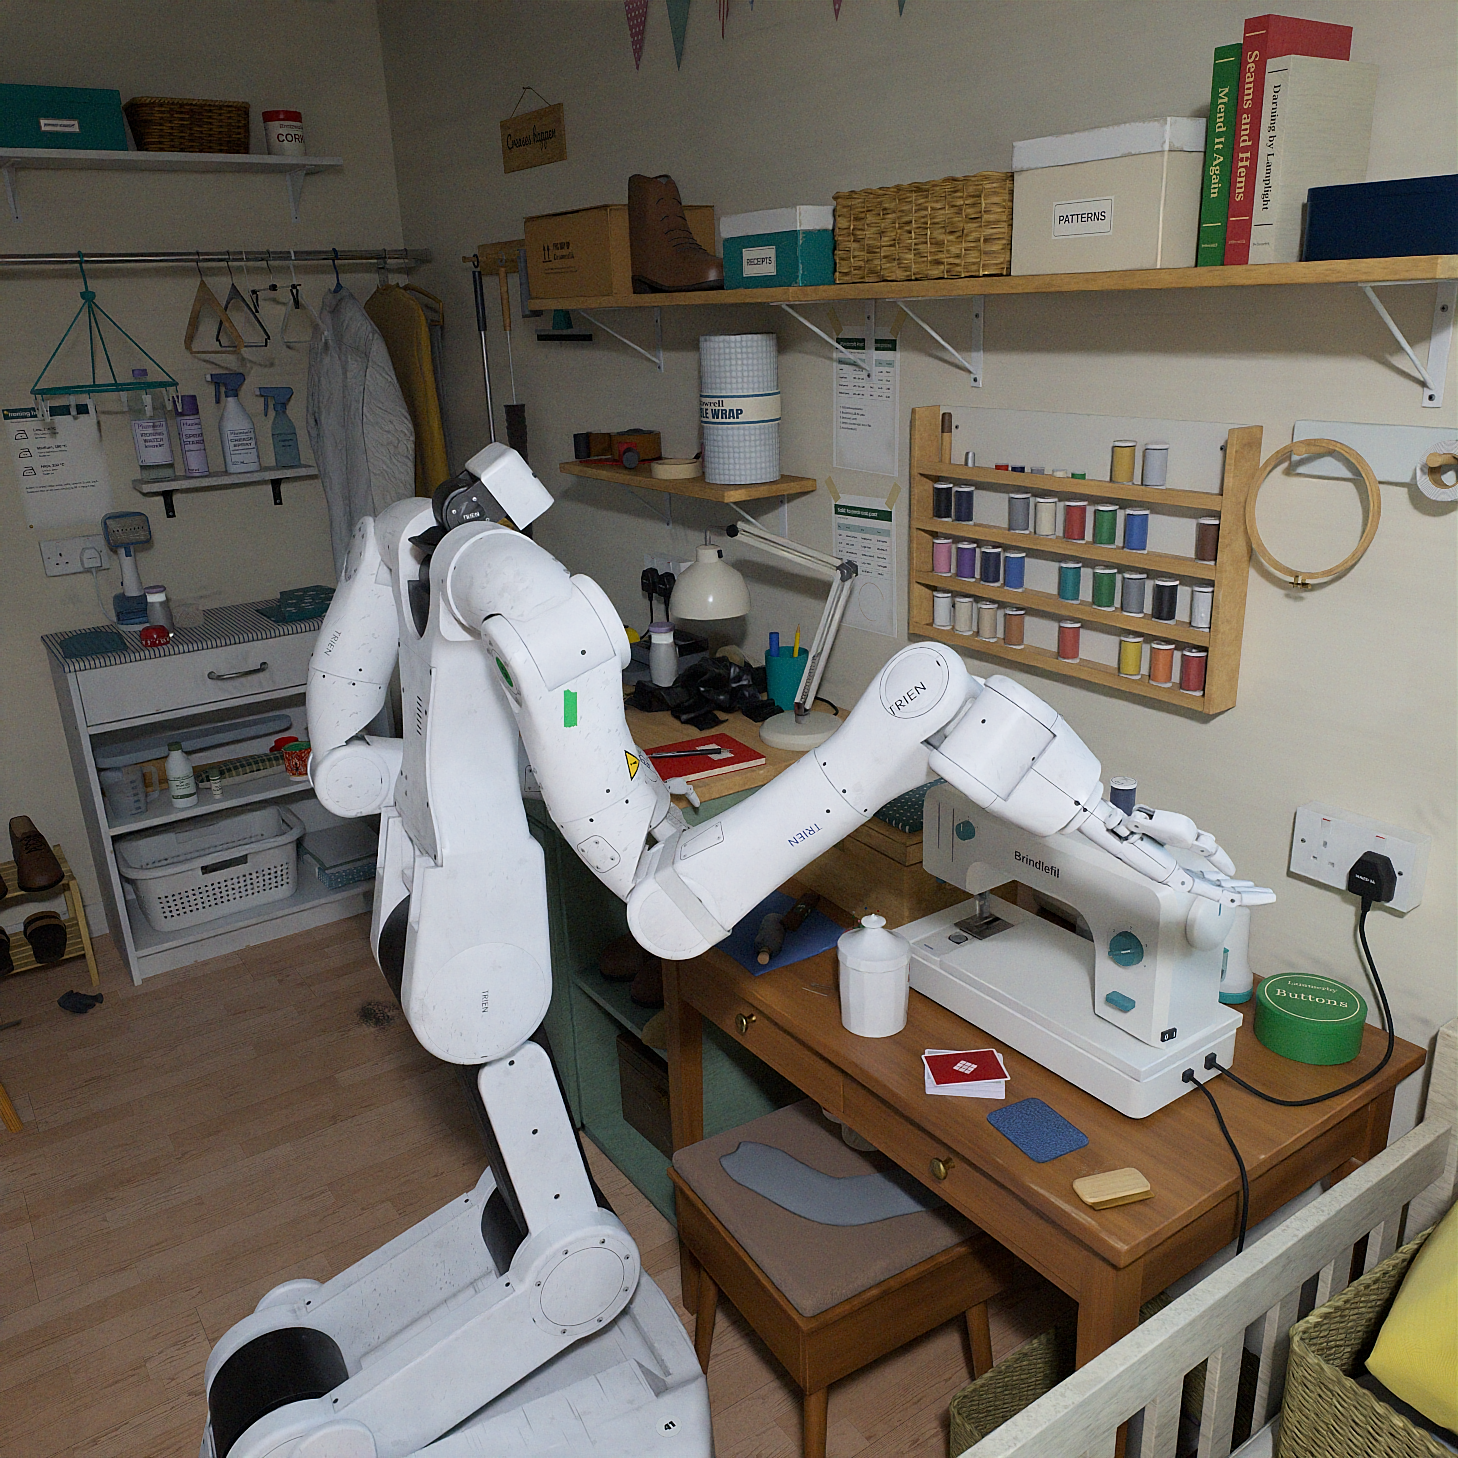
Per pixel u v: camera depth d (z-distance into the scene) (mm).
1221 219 1308
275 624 3218
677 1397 1485
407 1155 2525
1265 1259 1239
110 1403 1973
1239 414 1524
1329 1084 1421
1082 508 1713
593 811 1094
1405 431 1349
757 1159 1766
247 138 3054
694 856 1111
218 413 3337
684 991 1872
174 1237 2324
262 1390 1409
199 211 3194
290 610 3245
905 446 2017
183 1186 2460
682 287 2026
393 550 1334
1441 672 1390
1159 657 1647
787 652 2302
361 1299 1549
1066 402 1734
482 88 2928
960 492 1877
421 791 1303
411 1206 2381
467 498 1215
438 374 3272
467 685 1252
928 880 1739
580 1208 1503
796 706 2104
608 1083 2487
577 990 2386
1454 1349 1032
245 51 3164
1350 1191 1326
